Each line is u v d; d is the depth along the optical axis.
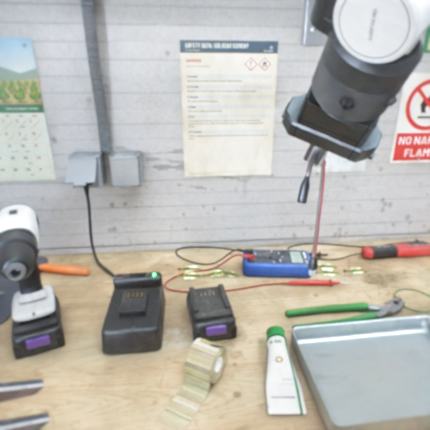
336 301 0.766
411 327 0.680
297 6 0.786
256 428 0.503
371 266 0.895
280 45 0.812
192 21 0.776
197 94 0.830
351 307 0.728
